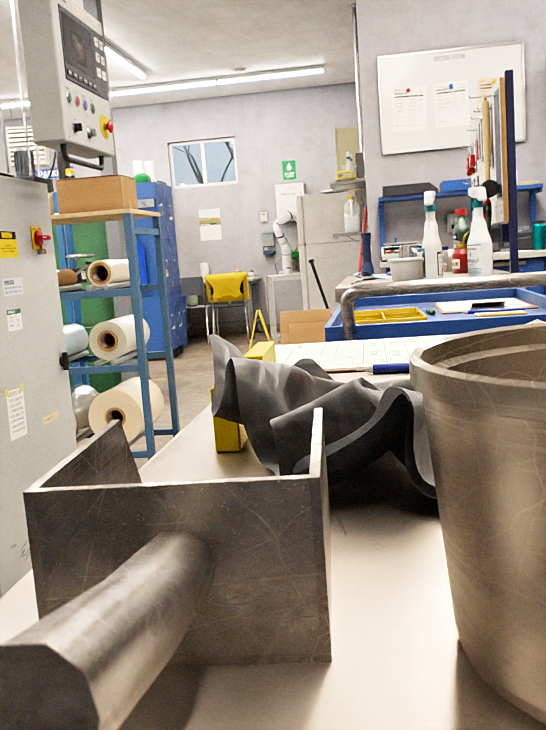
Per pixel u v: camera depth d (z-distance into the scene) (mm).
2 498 2084
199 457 456
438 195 4755
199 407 5311
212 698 205
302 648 219
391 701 198
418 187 4751
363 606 251
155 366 7581
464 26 4864
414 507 342
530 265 4372
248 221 9938
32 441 2275
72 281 3773
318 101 9582
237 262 10041
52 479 233
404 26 4915
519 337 265
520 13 4805
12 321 2191
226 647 221
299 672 215
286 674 214
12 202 2230
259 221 9918
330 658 219
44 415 2363
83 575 221
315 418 285
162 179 10016
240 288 8899
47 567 221
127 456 317
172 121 9882
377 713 193
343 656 222
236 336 9850
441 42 4898
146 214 3541
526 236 4871
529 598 178
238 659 221
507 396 166
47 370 2401
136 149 10005
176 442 498
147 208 7772
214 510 215
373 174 5084
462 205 5032
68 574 221
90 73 2317
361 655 221
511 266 2323
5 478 2105
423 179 5043
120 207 3398
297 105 9626
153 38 7002
